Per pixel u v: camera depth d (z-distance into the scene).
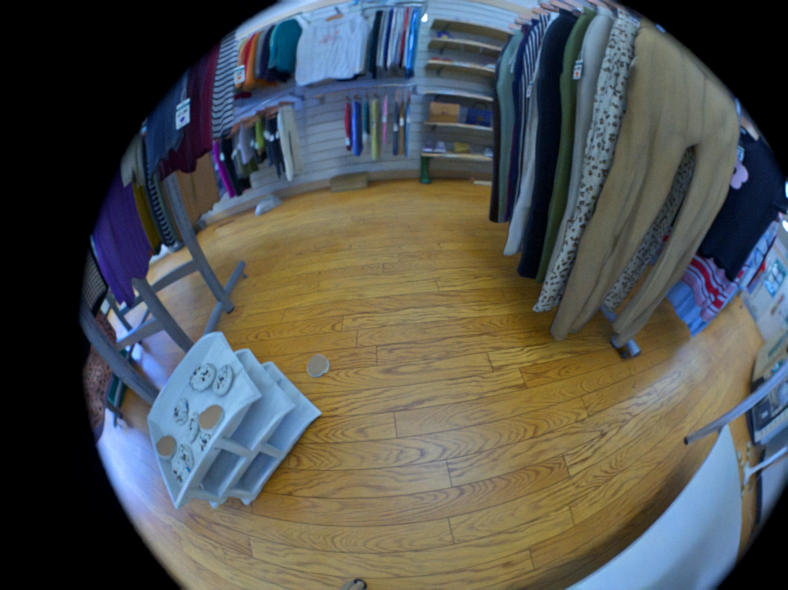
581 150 0.331
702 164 0.167
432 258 1.042
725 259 0.314
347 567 0.305
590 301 0.560
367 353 0.696
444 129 1.600
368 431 0.547
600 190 0.363
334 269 0.944
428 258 1.039
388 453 0.518
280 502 0.373
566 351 0.773
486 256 1.097
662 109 0.130
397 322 0.784
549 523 0.416
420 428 0.570
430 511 0.436
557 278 0.576
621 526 0.374
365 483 0.460
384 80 1.074
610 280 0.491
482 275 0.994
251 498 0.323
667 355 0.815
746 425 0.483
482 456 0.535
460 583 0.312
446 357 0.716
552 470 0.512
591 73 0.173
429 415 0.595
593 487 0.472
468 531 0.408
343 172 1.727
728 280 0.332
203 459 0.194
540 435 0.577
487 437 0.569
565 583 0.285
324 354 0.674
